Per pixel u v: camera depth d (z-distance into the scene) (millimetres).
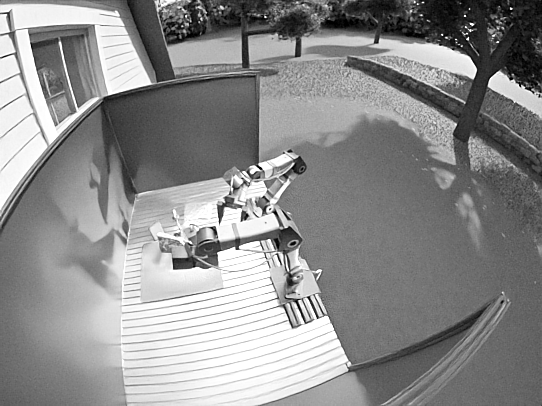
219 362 712
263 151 3233
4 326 191
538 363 664
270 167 959
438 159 3526
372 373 401
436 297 1550
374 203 2472
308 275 975
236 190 922
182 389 610
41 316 330
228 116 1270
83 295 568
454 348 159
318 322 851
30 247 363
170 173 1405
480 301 1431
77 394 315
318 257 1915
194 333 792
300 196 2513
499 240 2000
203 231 571
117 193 1085
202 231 572
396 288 1659
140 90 959
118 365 603
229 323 839
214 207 1345
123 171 1219
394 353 427
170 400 568
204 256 581
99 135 900
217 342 773
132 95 974
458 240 2037
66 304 458
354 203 2458
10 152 438
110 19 1135
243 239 578
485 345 1091
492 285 1533
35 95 530
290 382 663
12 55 327
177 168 1399
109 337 633
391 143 3779
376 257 1910
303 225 2192
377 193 2614
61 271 483
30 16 317
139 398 545
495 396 692
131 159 1229
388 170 3039
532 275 1487
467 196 2700
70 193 617
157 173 1368
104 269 777
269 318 875
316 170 2916
